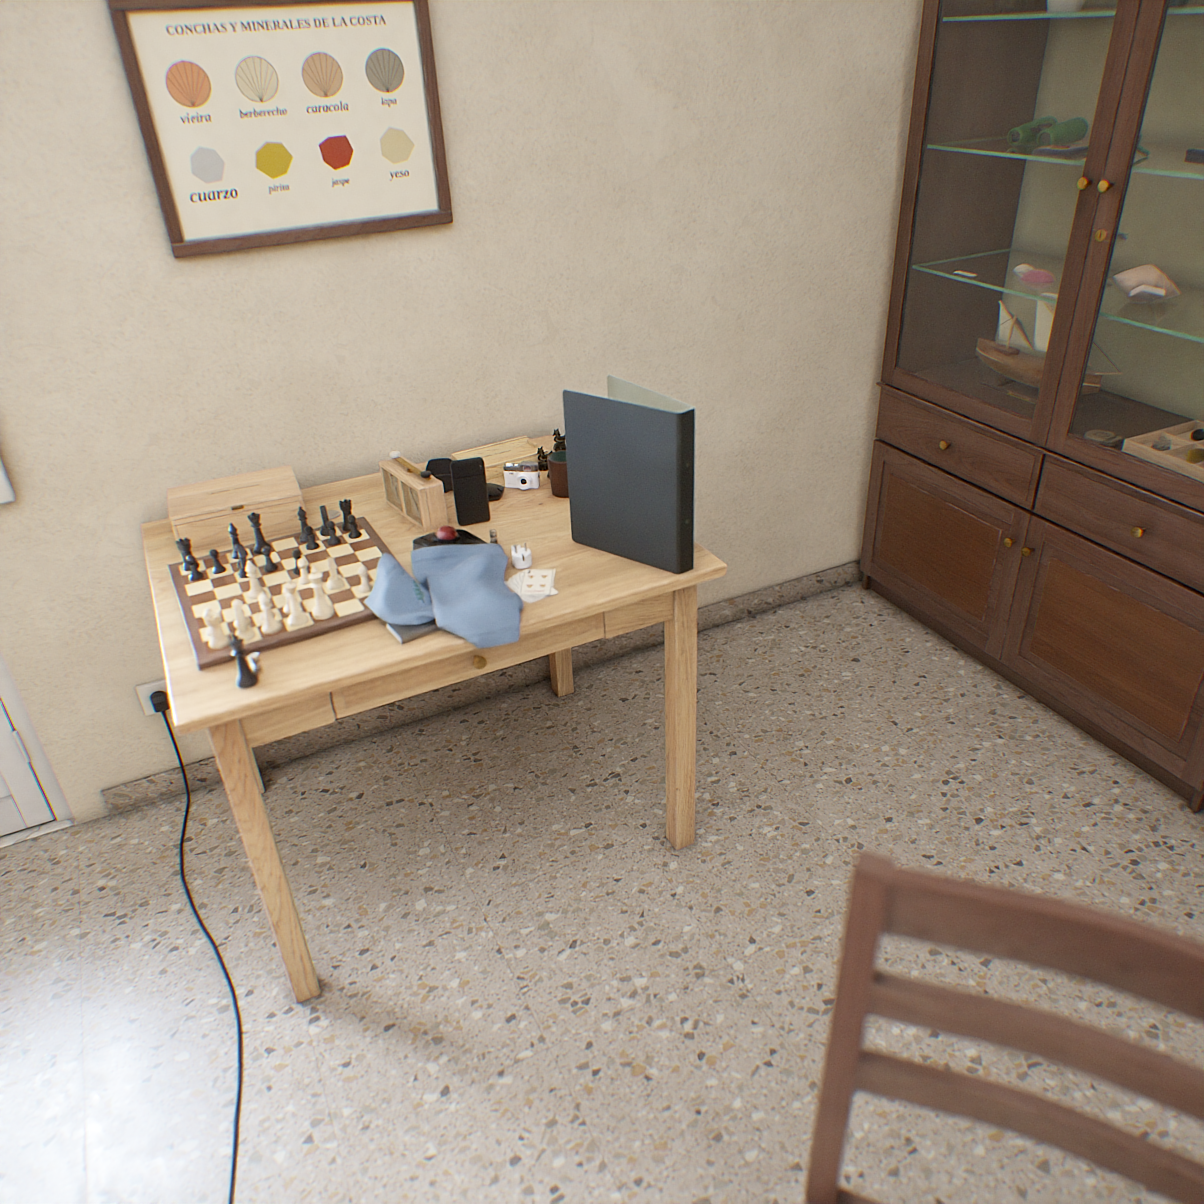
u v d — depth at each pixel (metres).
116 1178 1.630
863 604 3.083
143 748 2.361
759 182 2.390
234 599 1.759
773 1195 1.558
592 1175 1.598
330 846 2.273
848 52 2.335
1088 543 2.287
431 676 1.692
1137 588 2.206
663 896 2.098
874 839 2.212
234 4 1.745
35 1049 1.847
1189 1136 1.607
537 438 2.416
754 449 2.771
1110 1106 1.657
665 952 1.972
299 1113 1.713
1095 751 2.434
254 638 1.641
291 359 2.093
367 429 2.240
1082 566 2.328
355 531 1.946
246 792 1.630
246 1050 1.825
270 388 2.102
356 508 2.110
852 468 2.975
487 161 2.083
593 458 1.791
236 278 1.972
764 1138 1.637
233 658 1.610
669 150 2.251
